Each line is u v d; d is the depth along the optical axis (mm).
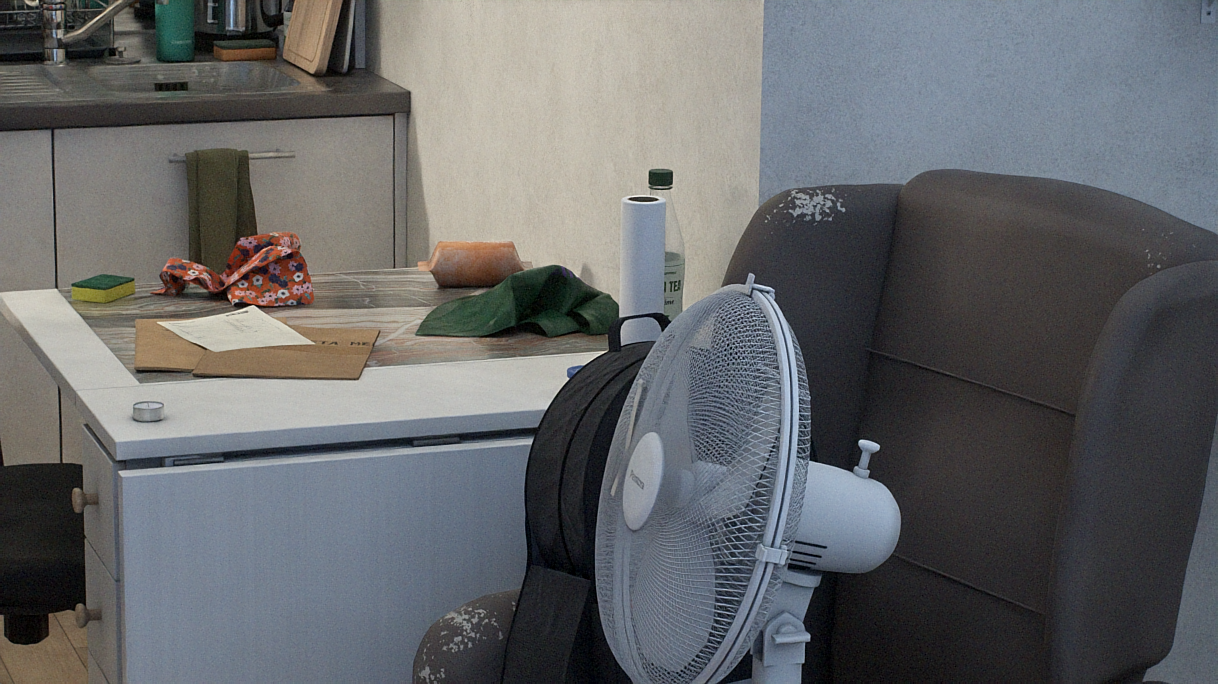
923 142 3959
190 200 5218
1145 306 3203
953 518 3591
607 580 3239
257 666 3744
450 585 3809
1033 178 3595
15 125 5116
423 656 3573
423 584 3796
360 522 3749
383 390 3914
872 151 3937
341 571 3754
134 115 5182
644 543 3143
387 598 3783
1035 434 3507
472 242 4517
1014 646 3493
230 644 3725
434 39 5187
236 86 5661
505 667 3512
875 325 3749
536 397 3890
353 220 5378
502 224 4901
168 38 5623
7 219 5167
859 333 3743
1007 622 3502
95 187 5207
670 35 4149
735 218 3974
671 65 4153
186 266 4437
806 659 3819
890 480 3694
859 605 3721
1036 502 3488
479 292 4493
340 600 3762
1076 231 3481
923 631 3607
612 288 4433
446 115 5151
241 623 3724
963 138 3978
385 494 3752
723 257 4022
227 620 3717
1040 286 3515
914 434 3673
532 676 3451
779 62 3864
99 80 5570
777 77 3868
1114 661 3303
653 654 3226
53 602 3999
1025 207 3560
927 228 3685
